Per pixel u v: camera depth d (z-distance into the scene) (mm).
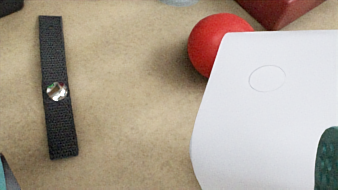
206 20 345
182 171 320
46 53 341
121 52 368
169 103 350
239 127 187
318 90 187
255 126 185
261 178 185
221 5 423
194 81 367
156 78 361
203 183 204
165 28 393
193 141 194
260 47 215
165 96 353
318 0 431
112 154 316
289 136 177
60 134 310
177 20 401
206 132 192
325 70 192
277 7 390
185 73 369
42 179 296
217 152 189
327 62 195
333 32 208
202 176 199
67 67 350
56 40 351
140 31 385
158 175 314
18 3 360
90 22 380
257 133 183
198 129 194
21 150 305
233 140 186
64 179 299
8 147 304
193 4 416
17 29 360
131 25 387
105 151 316
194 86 364
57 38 352
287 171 178
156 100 349
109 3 396
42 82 333
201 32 339
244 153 184
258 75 203
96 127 326
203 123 195
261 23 414
